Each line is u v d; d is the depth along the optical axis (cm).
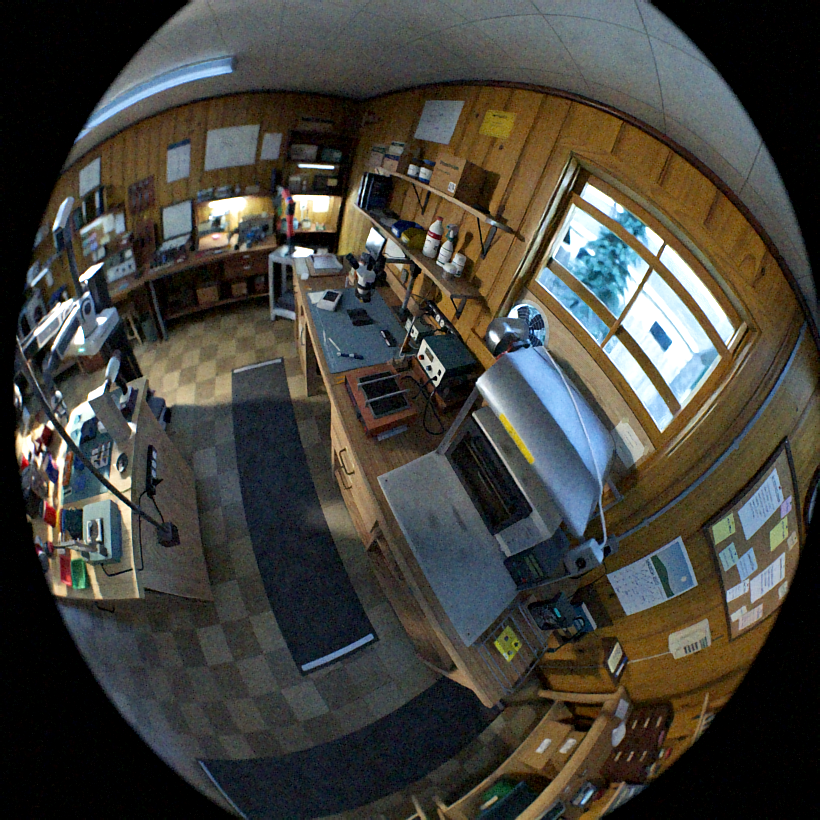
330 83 105.3
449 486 89.2
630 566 58.8
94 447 28.3
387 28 34.4
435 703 84.4
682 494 42.1
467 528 80.5
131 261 94.0
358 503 99.7
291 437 169.5
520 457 71.9
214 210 158.2
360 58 63.0
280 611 96.3
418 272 133.6
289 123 144.2
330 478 163.3
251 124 119.4
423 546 72.0
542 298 89.9
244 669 61.6
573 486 50.7
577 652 76.9
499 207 88.5
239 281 206.7
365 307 144.5
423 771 44.6
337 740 52.2
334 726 59.1
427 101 97.6
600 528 73.3
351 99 155.4
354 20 27.5
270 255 185.7
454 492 88.2
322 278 151.7
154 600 31.7
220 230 153.0
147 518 40.3
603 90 25.7
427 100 97.4
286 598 103.0
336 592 117.5
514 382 64.4
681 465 43.1
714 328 31.6
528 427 59.7
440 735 67.5
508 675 48.3
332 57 59.6
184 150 84.9
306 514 140.8
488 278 103.5
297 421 180.0
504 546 73.6
